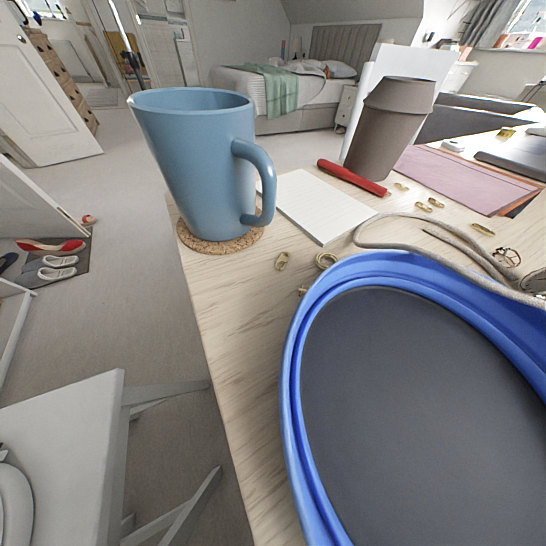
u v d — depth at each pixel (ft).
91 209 4.449
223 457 1.907
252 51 11.211
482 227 0.668
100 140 7.302
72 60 14.114
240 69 7.679
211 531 1.616
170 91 0.399
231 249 0.523
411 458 0.265
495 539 0.228
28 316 2.734
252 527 0.236
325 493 0.231
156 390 1.183
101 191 4.973
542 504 0.250
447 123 2.745
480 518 0.237
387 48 1.276
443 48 6.492
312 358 0.342
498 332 0.371
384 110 0.666
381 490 0.246
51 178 5.274
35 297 2.931
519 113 3.089
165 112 0.277
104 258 3.506
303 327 0.348
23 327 2.631
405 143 0.747
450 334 0.389
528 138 1.357
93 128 7.495
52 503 0.585
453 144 1.223
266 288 0.467
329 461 0.262
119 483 0.768
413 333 0.381
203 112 0.284
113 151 6.688
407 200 0.786
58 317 2.747
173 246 3.797
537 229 0.696
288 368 0.289
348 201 0.725
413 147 1.169
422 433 0.281
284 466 0.271
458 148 1.206
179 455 1.901
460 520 0.235
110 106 10.738
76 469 0.633
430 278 0.422
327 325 0.383
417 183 0.896
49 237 3.758
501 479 0.259
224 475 1.829
